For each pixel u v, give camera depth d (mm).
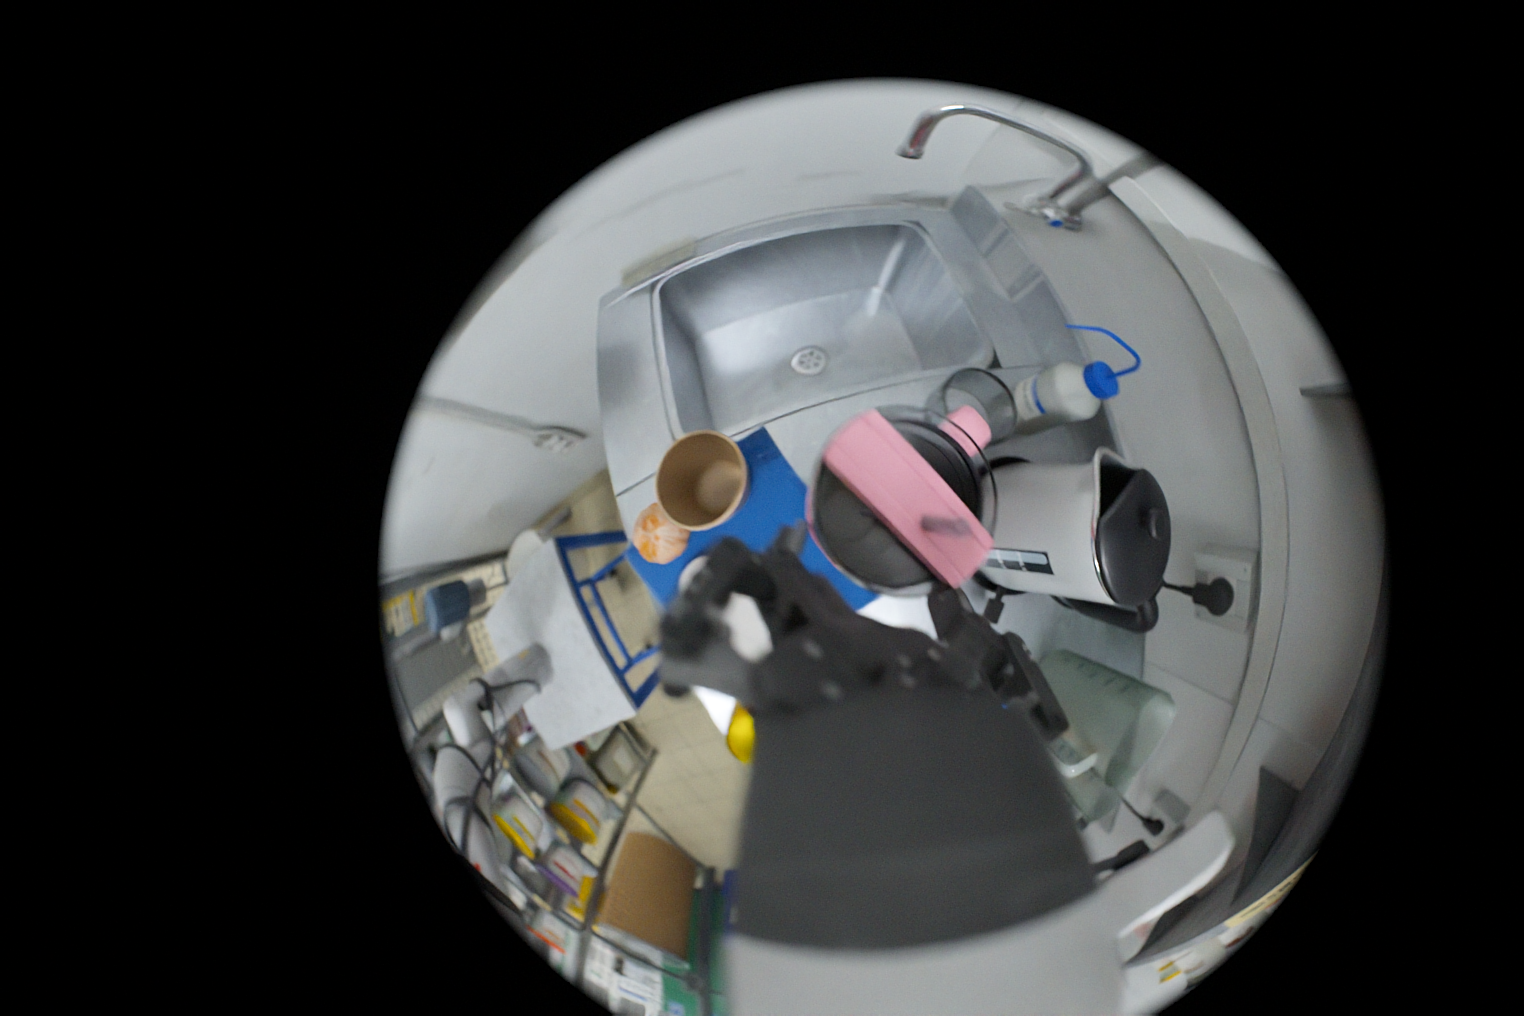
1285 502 122
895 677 93
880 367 552
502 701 231
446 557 321
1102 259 184
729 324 463
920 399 370
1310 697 96
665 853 1133
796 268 370
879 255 391
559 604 404
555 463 641
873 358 545
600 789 723
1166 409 251
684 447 254
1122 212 92
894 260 407
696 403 416
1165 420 261
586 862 415
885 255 393
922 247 335
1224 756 237
